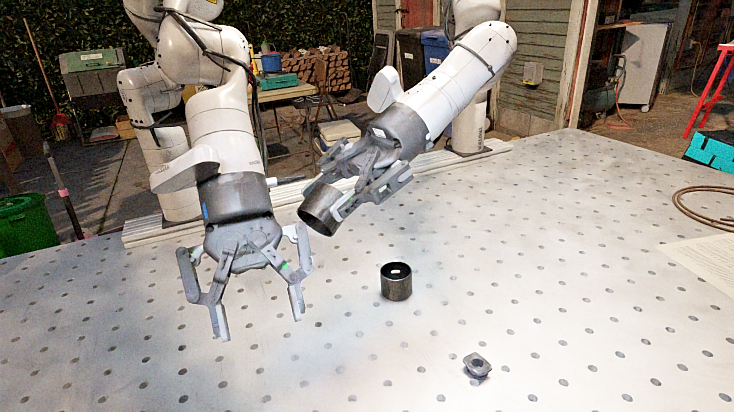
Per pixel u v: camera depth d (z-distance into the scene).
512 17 3.544
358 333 0.635
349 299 0.701
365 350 0.598
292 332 0.641
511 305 0.661
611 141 1.288
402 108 0.518
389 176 0.472
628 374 0.532
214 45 0.467
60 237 2.720
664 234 0.810
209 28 0.471
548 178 1.078
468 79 0.546
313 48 5.631
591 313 0.633
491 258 0.779
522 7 3.416
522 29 3.474
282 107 5.635
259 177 0.446
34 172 3.926
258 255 0.436
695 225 0.831
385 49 5.627
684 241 0.784
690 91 4.898
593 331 0.602
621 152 1.202
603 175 1.071
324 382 0.553
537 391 0.519
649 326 0.602
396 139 0.514
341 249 0.842
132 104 0.800
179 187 0.427
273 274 0.781
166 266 0.831
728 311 0.617
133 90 0.782
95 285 0.791
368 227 0.915
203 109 0.442
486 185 1.066
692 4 4.415
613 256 0.758
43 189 3.515
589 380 0.528
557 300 0.664
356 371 0.566
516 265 0.754
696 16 4.651
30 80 4.779
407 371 0.560
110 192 3.353
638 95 4.229
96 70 4.370
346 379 0.555
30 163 4.184
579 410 0.492
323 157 0.552
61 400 0.557
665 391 0.507
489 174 1.127
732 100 4.457
